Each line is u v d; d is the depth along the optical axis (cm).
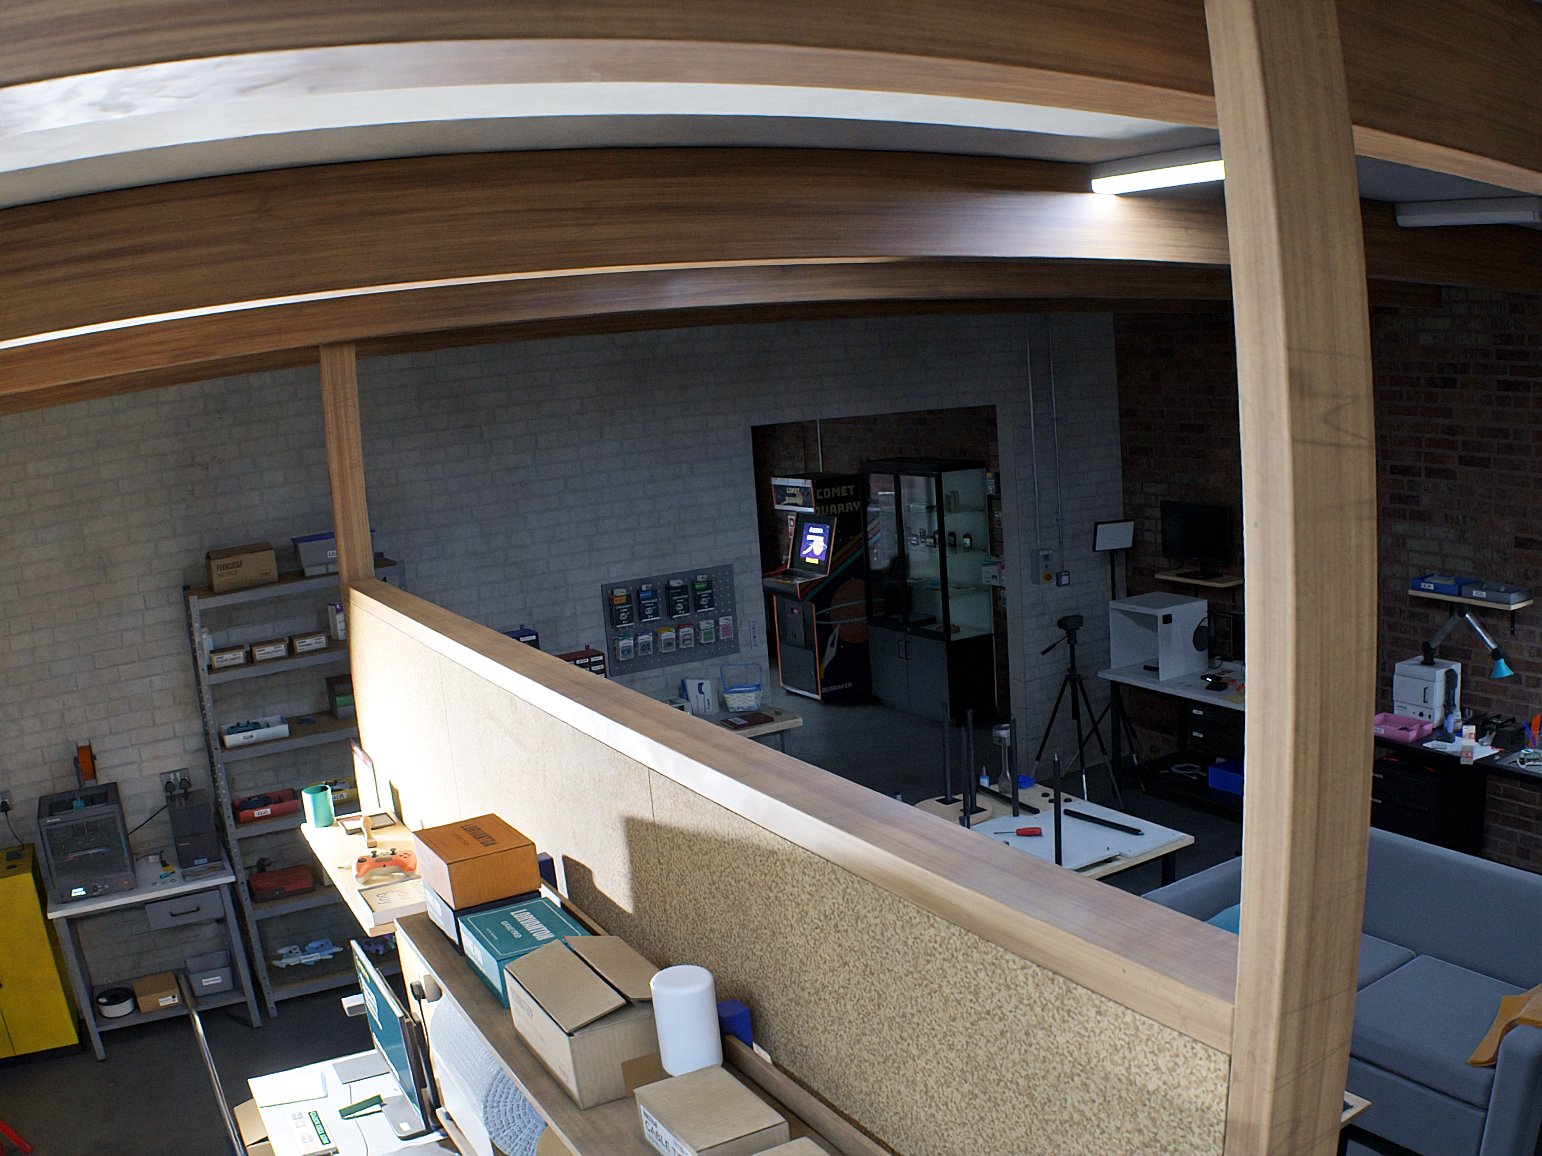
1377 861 467.3
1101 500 822.1
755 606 704.6
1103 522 778.9
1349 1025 98.1
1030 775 749.0
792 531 1187.1
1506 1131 346.7
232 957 570.5
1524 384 570.9
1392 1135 389.7
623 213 225.7
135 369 310.6
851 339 711.2
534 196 216.4
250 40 58.7
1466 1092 362.7
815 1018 155.2
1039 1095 119.4
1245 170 81.5
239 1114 405.4
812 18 76.2
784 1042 163.8
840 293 422.6
